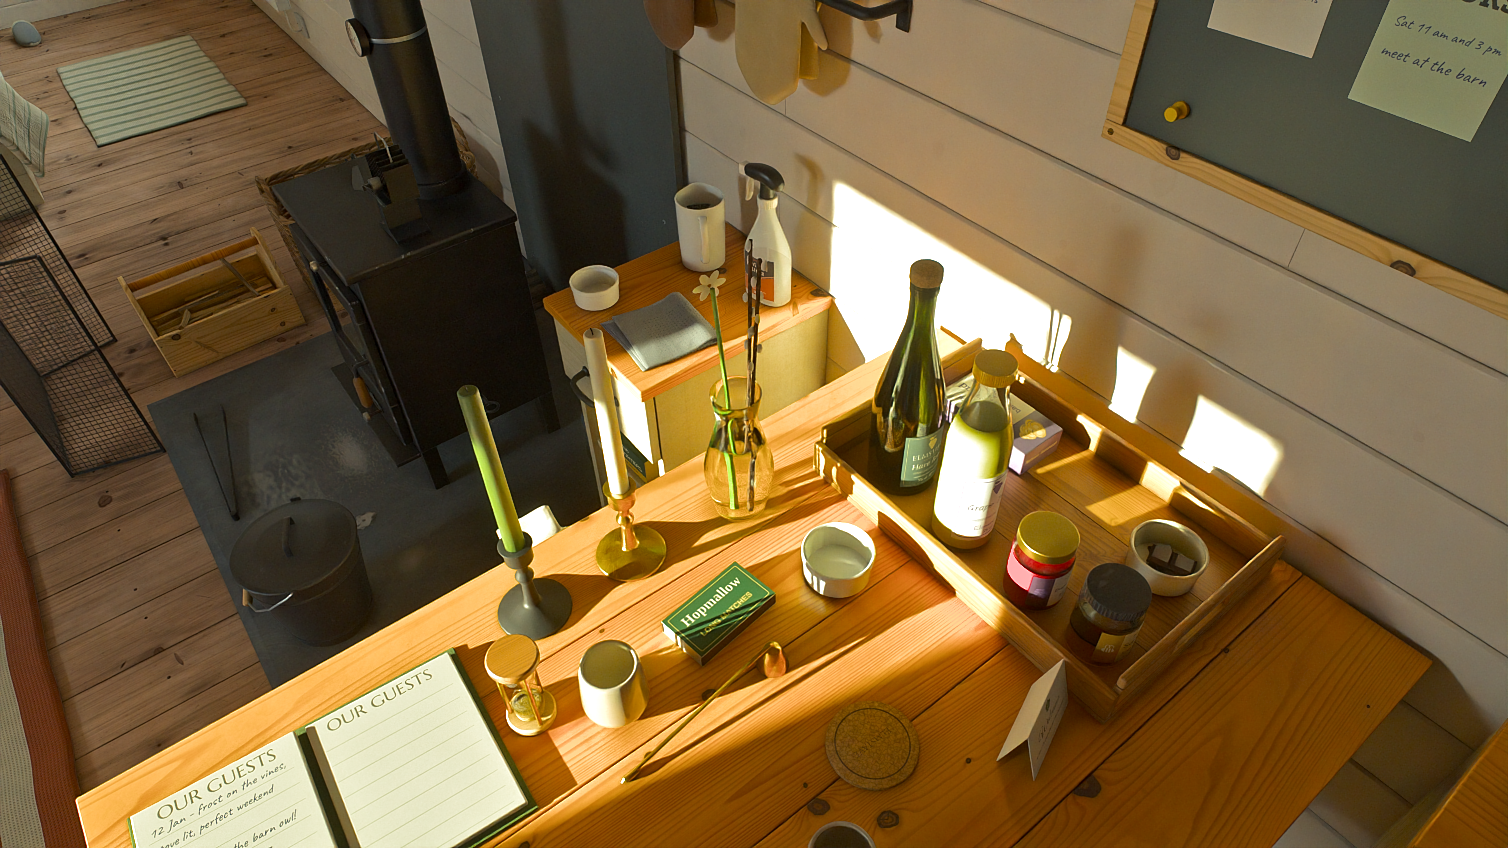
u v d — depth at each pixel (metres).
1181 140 0.979
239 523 2.154
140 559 2.093
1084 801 0.906
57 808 1.677
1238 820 0.889
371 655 1.038
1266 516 1.113
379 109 3.529
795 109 1.496
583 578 1.108
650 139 1.865
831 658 1.024
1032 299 1.264
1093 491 1.179
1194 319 1.074
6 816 1.671
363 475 2.255
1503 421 0.854
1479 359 0.849
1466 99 0.761
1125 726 0.960
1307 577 1.088
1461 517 0.925
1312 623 1.044
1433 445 0.917
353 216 1.929
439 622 1.068
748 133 1.632
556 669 1.021
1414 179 0.818
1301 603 1.063
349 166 2.079
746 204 1.739
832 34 1.348
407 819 0.896
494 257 1.967
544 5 1.978
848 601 1.078
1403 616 1.024
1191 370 1.107
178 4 4.539
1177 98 0.962
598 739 0.962
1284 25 0.847
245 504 2.196
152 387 2.512
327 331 2.671
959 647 1.031
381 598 1.997
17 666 1.890
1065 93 1.078
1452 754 1.051
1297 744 0.942
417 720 0.970
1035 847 0.876
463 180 1.996
